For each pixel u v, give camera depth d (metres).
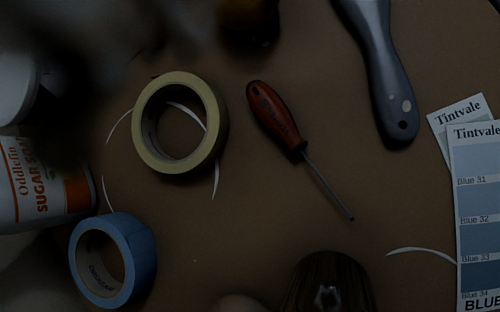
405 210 0.206
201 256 0.262
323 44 0.230
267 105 0.217
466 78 0.193
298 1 0.237
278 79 0.242
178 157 0.272
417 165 0.205
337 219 0.223
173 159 0.267
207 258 0.260
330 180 0.225
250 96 0.226
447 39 0.198
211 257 0.258
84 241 0.279
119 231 0.251
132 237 0.252
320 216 0.227
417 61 0.206
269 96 0.219
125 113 0.296
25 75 0.256
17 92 0.260
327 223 0.225
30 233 0.327
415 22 0.206
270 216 0.241
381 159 0.213
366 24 0.205
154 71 0.285
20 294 0.271
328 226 0.225
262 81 0.229
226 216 0.254
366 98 0.218
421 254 0.201
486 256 0.183
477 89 0.191
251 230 0.246
